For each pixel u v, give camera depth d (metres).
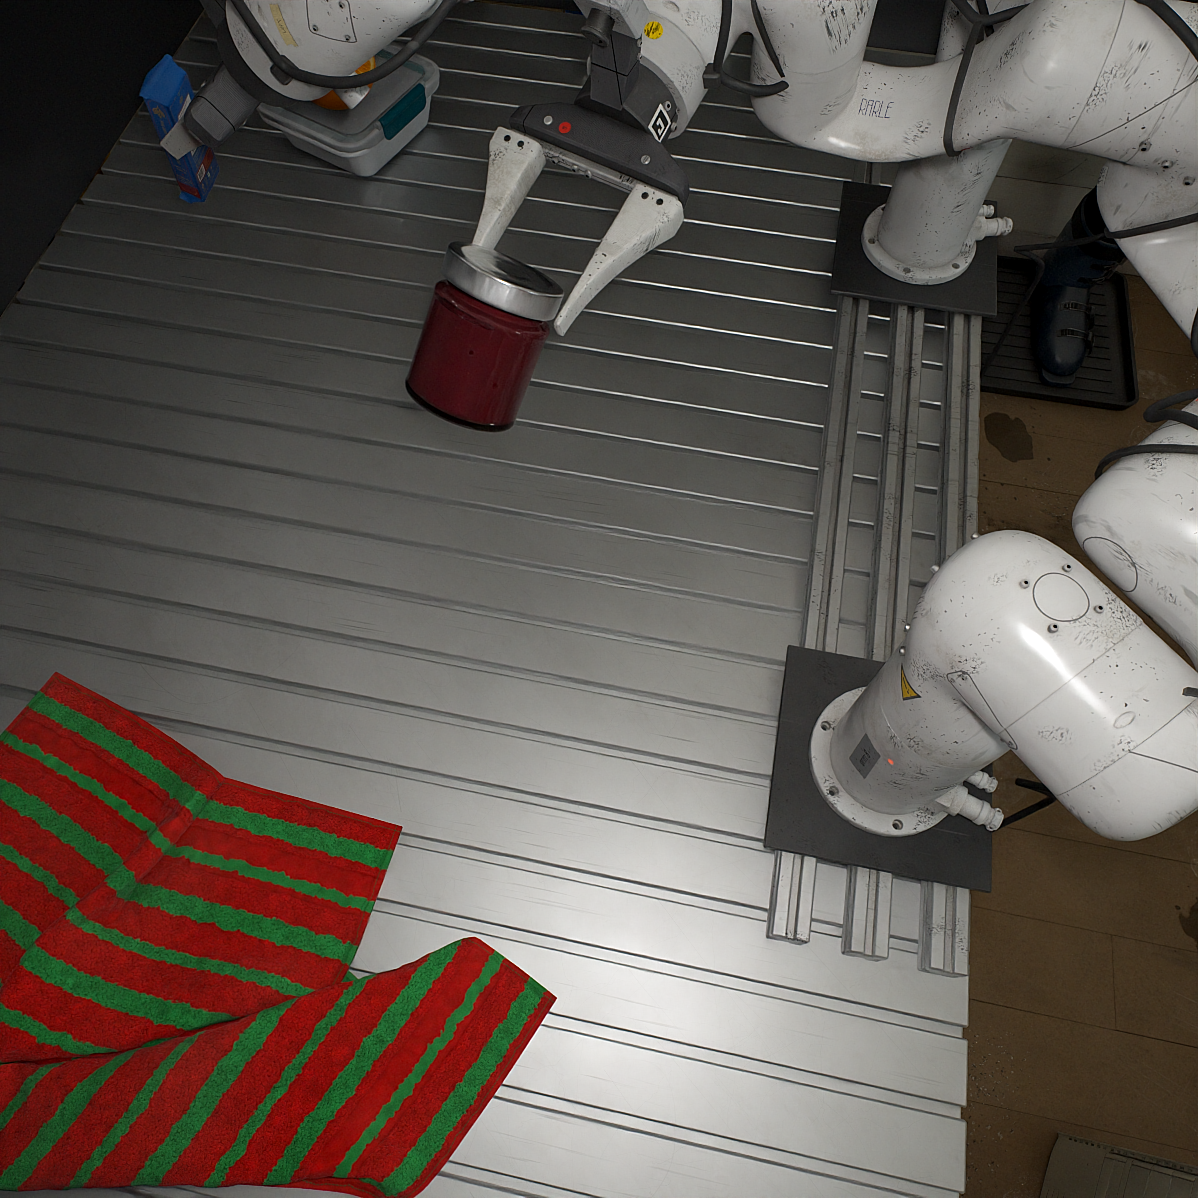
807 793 0.716
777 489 0.888
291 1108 0.637
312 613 0.828
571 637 0.817
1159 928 1.395
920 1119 0.647
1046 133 0.538
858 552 0.856
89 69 1.053
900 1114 0.648
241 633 0.819
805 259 1.027
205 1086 0.627
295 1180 0.617
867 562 0.851
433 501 0.896
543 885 0.720
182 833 0.724
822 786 0.709
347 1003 0.660
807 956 0.696
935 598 0.477
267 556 0.855
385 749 0.770
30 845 0.731
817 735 0.727
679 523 0.870
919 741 0.557
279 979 0.667
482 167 1.097
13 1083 0.639
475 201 1.070
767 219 1.056
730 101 1.151
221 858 0.718
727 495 0.885
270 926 0.695
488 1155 0.638
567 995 0.684
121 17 1.088
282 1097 0.637
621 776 0.759
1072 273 1.777
